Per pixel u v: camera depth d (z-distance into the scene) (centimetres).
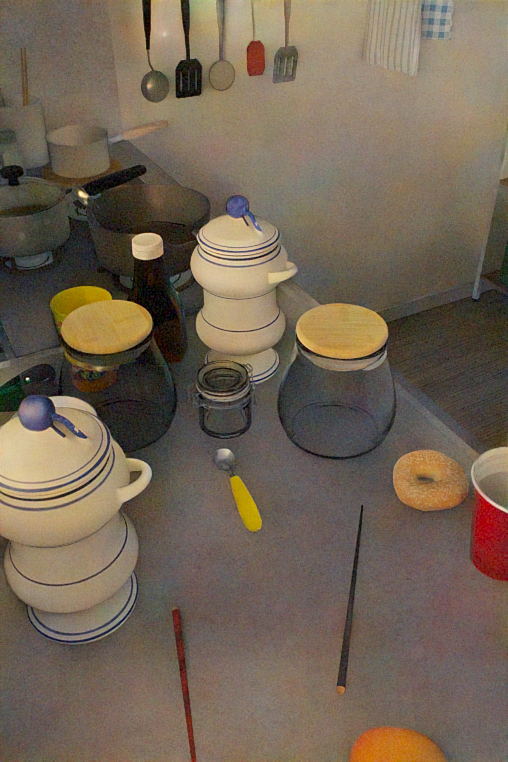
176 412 96.6
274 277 90.3
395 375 101.9
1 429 60.7
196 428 93.9
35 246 120.4
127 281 122.3
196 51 183.8
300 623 70.5
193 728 62.3
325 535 79.3
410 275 265.5
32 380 98.5
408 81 219.1
